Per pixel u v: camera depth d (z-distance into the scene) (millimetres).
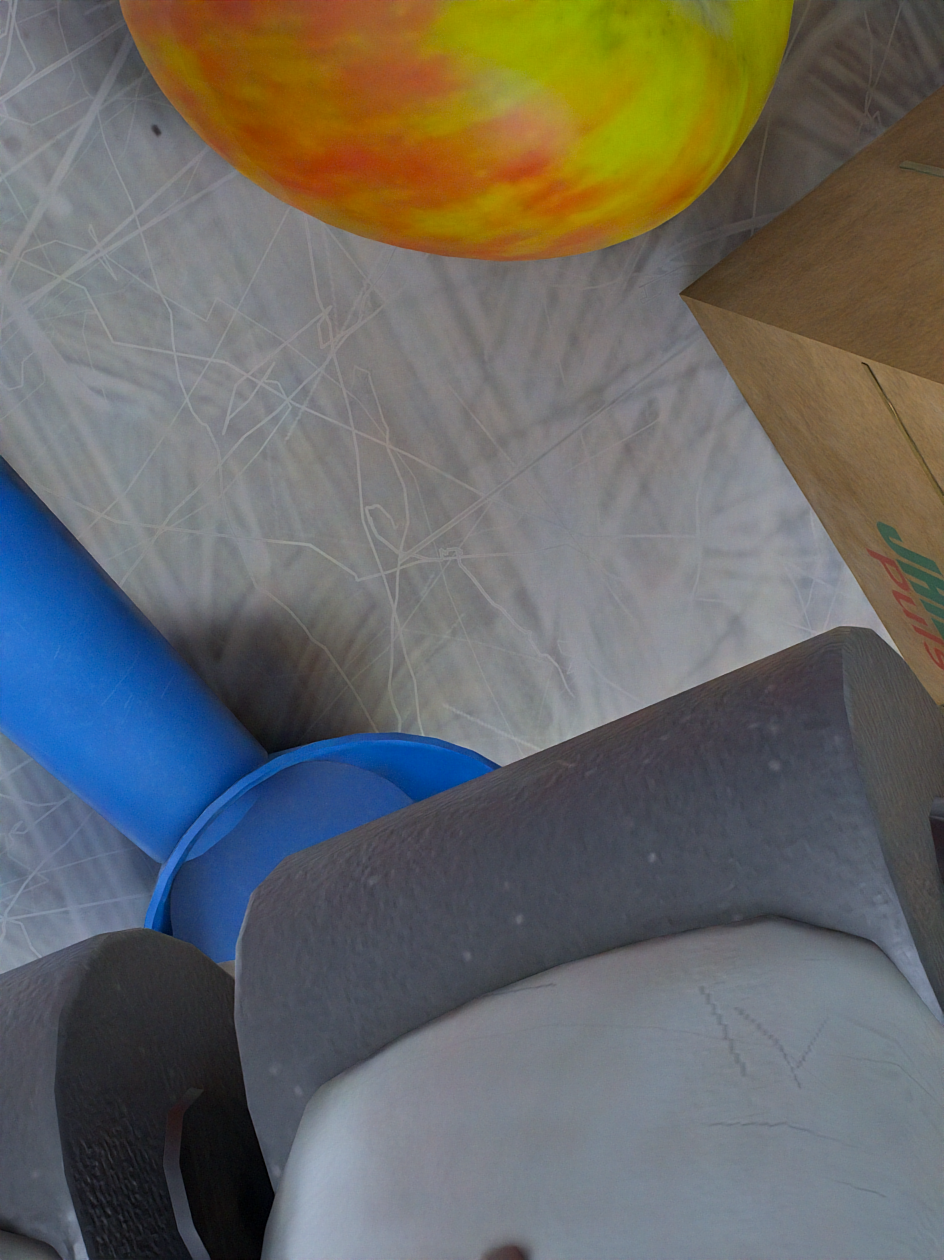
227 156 285
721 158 286
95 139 315
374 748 319
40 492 323
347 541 340
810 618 369
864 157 351
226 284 326
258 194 324
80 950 103
